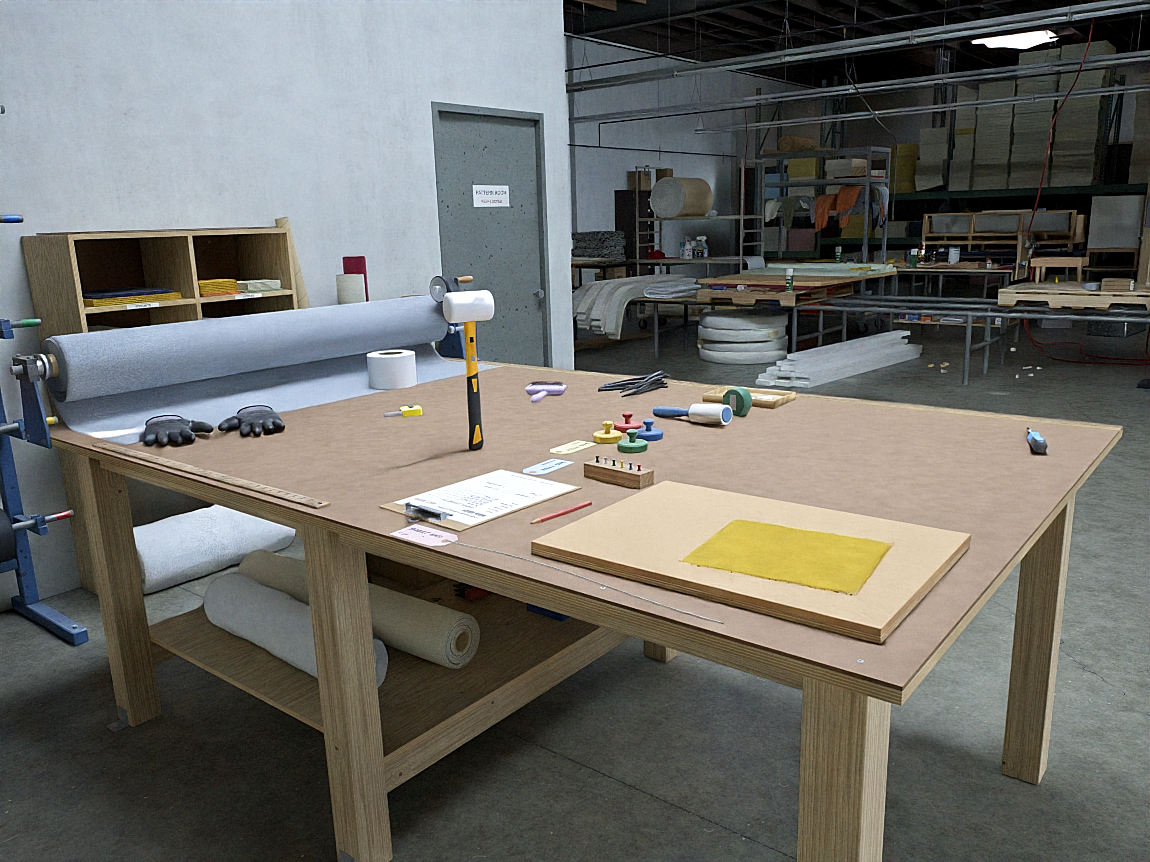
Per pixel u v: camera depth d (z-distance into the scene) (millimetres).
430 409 2559
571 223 16543
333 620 1855
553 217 5721
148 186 3717
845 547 1353
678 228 19359
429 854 2075
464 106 5006
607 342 10247
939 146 16764
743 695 2720
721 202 20624
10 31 3263
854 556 1317
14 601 3476
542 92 5498
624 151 17525
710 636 1150
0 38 3241
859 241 18082
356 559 1871
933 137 16768
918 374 7906
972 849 2040
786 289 8150
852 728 1151
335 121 4377
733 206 20922
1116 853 2014
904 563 1291
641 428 2175
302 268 4336
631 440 2040
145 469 2049
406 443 2171
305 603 2669
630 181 17651
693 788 2286
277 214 4195
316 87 4272
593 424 2313
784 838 2094
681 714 2627
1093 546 3821
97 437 2327
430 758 2155
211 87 3873
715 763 2387
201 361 2653
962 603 1204
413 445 2149
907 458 1913
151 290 3452
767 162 22097
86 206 3539
